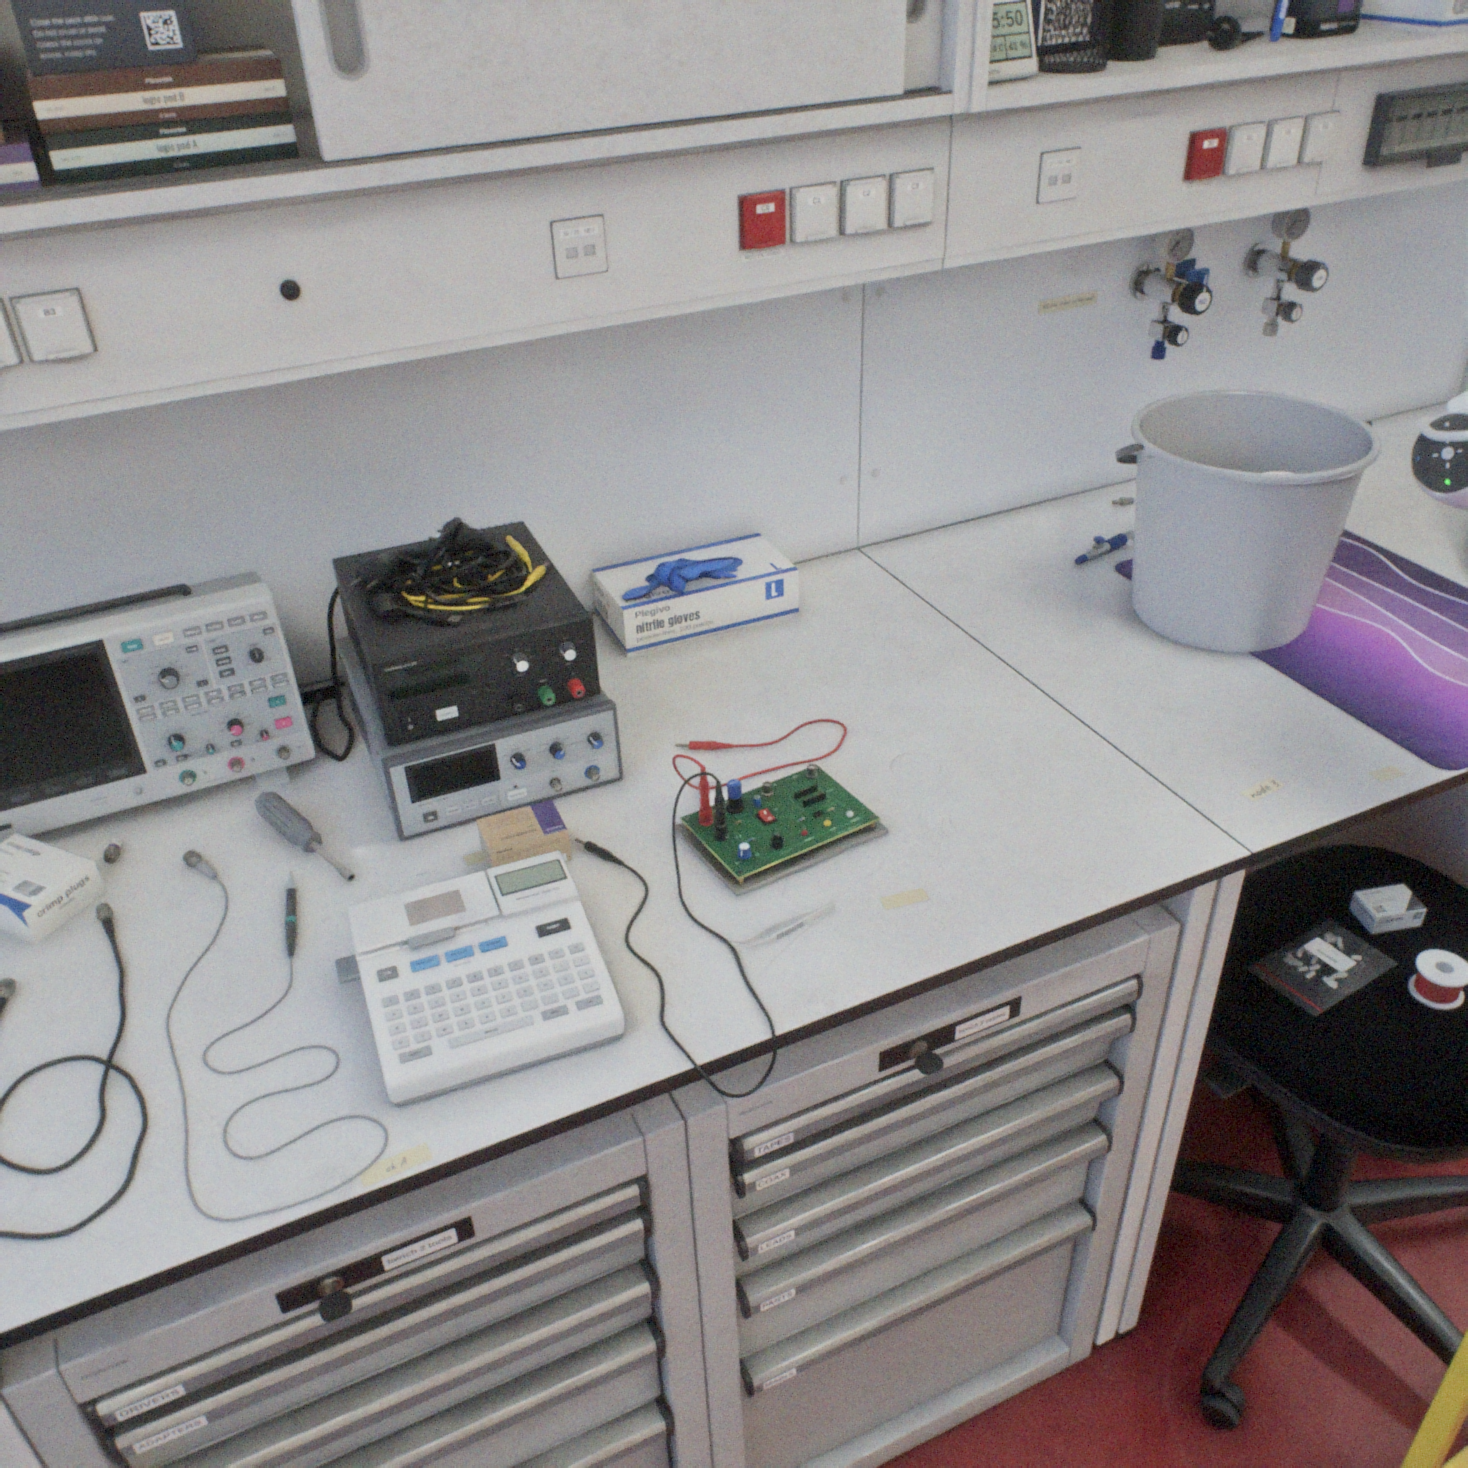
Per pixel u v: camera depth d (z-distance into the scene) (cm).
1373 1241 180.8
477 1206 111.8
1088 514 196.5
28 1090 110.5
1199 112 156.3
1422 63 167.0
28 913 123.9
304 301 123.9
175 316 119.8
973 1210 146.5
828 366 172.6
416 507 157.8
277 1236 99.2
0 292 113.0
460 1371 121.2
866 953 120.7
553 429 160.4
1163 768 142.9
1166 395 200.5
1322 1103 148.4
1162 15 152.2
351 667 146.9
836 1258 140.2
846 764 145.5
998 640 166.7
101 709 133.7
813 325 168.6
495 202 126.9
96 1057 112.7
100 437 138.9
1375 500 197.2
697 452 170.6
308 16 110.6
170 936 125.9
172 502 145.4
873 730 150.9
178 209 113.0
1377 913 167.3
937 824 136.1
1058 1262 168.6
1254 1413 174.8
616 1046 112.4
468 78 118.2
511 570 141.7
